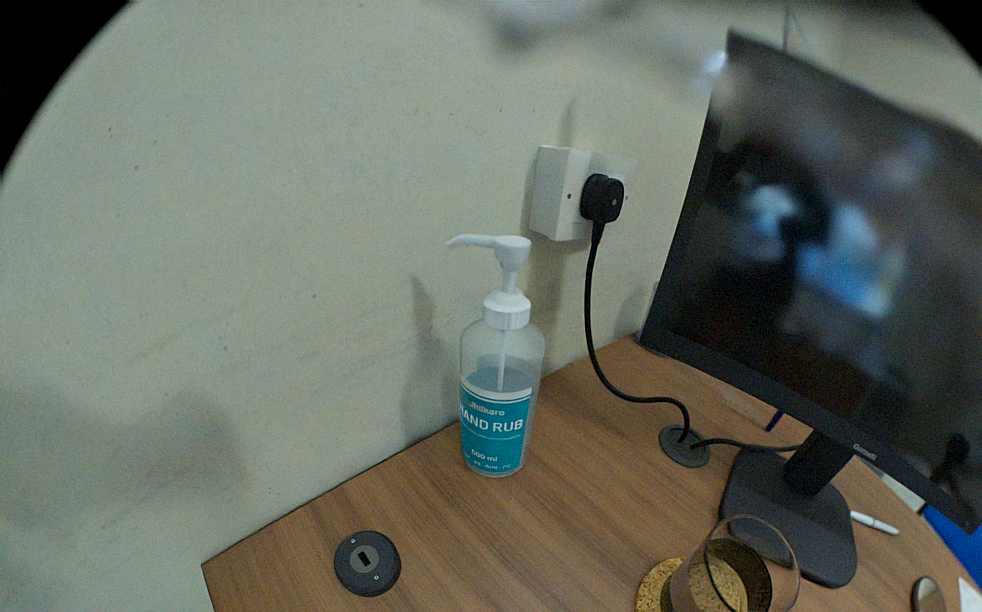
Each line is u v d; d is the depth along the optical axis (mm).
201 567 215
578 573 273
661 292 277
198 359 163
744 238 217
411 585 249
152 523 174
